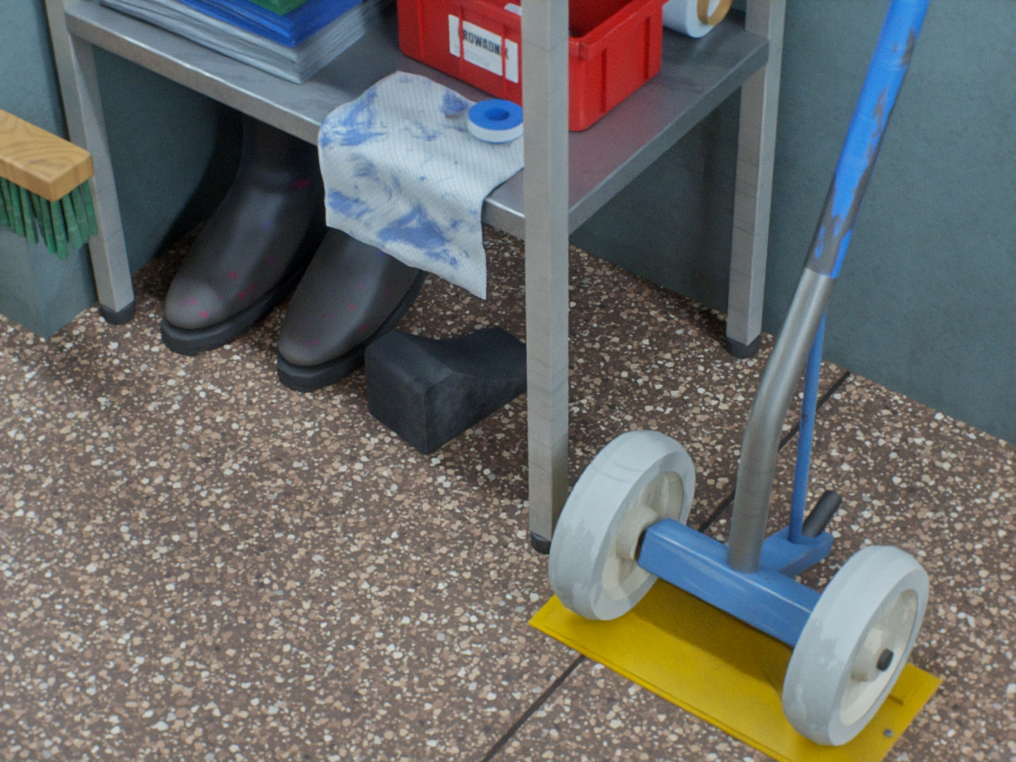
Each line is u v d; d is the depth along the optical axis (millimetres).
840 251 2045
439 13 2230
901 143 2358
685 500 2320
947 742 2200
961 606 2329
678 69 2280
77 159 2349
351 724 2229
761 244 2515
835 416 2542
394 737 2216
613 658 2277
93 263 2632
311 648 2302
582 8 2301
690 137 2544
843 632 2064
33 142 2372
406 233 2224
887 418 2538
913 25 1975
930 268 2431
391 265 2597
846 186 2024
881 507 2436
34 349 2648
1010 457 2489
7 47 2410
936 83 2285
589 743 2207
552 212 2087
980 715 2224
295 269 2704
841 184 2025
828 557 2383
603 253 2746
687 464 2285
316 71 2286
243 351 2639
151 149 2679
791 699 2100
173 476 2488
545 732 2218
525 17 1957
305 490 2469
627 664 2271
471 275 2196
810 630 2079
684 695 2240
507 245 2775
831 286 2059
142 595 2359
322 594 2356
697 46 2310
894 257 2455
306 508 2449
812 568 2372
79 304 2686
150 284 2731
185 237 2797
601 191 2150
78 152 2358
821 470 2479
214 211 2831
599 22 2296
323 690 2261
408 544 2407
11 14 2395
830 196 2035
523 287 2716
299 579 2373
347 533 2421
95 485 2480
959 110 2286
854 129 2013
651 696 2249
